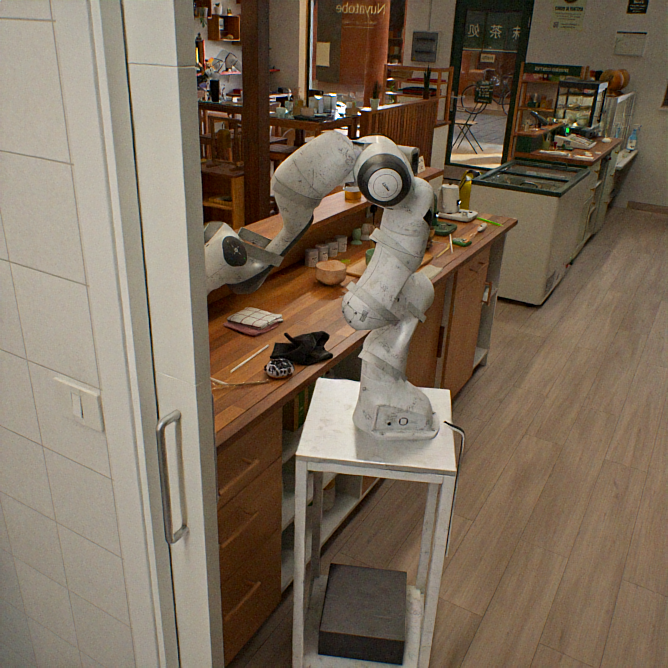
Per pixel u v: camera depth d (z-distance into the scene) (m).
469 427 3.304
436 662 2.073
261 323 2.118
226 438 1.578
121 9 0.910
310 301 2.374
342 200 2.908
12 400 1.352
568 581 2.401
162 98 0.928
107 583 1.419
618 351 4.167
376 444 1.601
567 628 2.211
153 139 0.963
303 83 9.338
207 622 1.346
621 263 5.782
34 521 1.491
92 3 0.876
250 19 3.801
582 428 3.337
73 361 1.194
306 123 5.583
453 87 8.206
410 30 8.194
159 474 1.160
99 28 0.885
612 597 2.341
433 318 2.930
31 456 1.394
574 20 7.251
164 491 1.171
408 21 8.168
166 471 1.157
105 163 0.963
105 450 1.242
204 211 4.662
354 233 2.987
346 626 1.882
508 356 4.043
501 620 2.230
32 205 1.096
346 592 1.994
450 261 2.843
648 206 7.517
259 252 1.437
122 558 1.350
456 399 3.549
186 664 1.449
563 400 3.584
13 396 1.345
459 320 3.139
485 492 2.845
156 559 1.284
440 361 3.131
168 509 1.190
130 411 1.141
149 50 0.910
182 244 1.008
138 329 1.085
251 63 3.900
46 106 0.996
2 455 1.458
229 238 1.357
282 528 2.074
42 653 1.730
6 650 1.852
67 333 1.173
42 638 1.696
